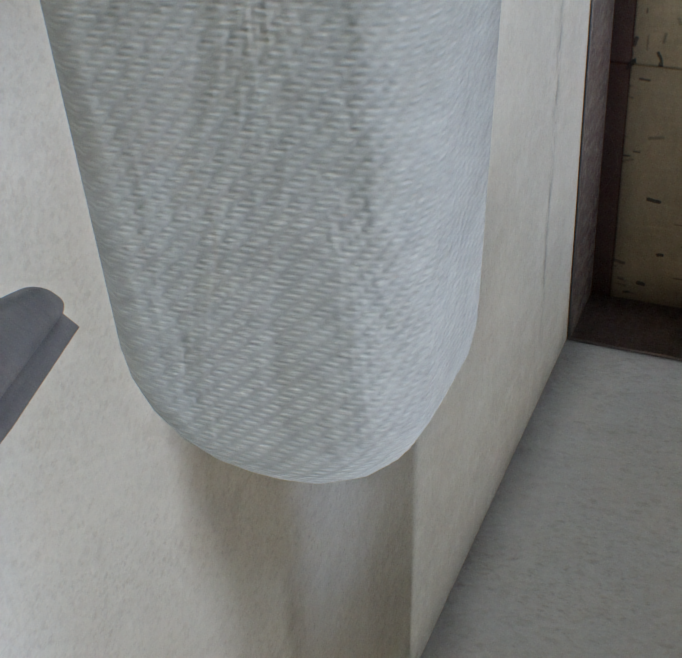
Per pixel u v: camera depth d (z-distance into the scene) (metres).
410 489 0.852
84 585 0.455
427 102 0.172
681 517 1.094
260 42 0.171
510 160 0.946
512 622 1.001
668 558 1.053
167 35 0.177
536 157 1.029
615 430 1.200
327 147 0.176
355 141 0.174
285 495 0.631
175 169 0.190
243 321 0.202
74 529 0.441
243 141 0.182
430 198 0.182
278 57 0.171
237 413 0.214
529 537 1.082
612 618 1.000
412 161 0.176
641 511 1.103
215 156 0.185
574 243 1.261
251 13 0.169
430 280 0.191
